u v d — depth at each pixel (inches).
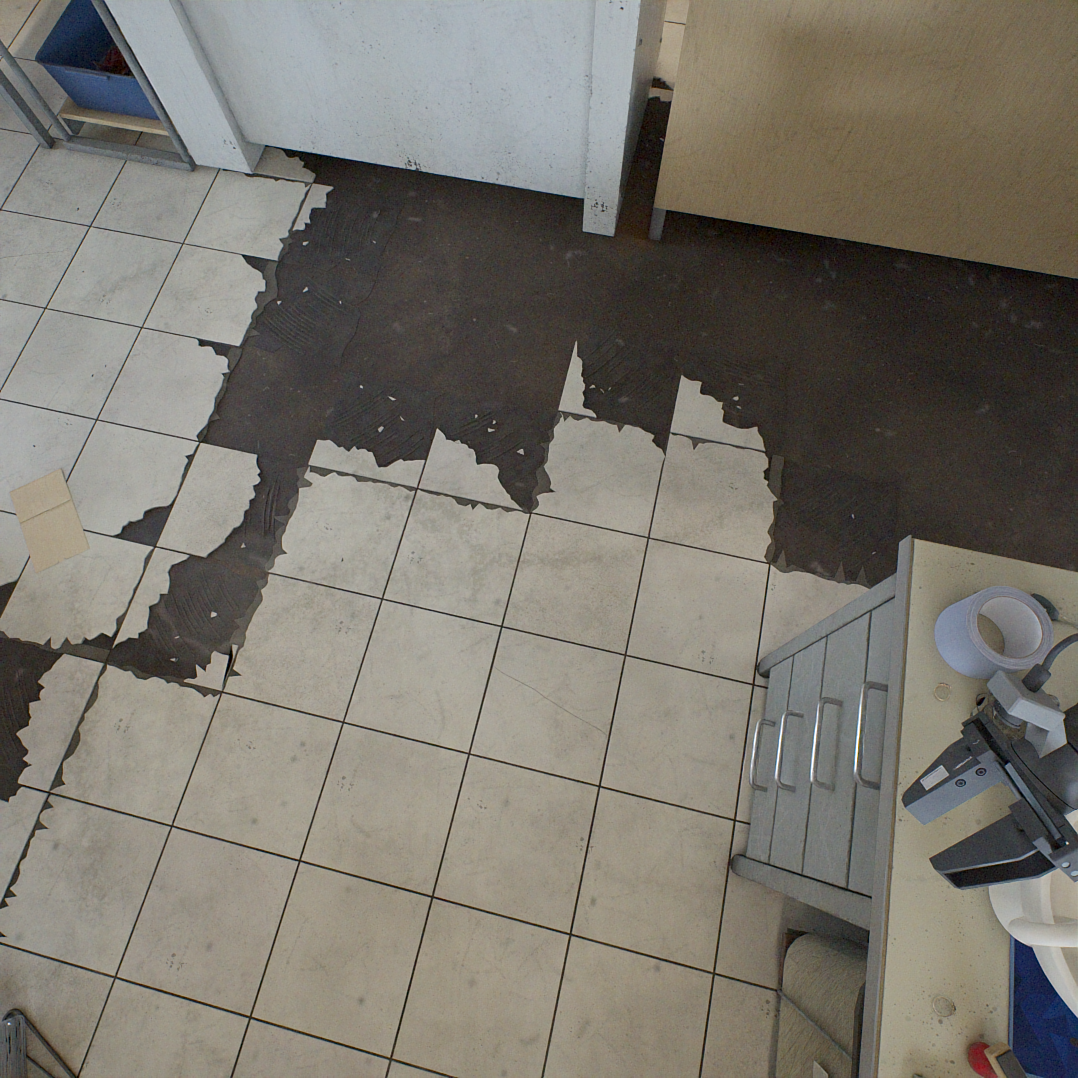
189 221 93.93
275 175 96.22
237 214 94.14
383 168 96.18
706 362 85.37
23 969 65.56
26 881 68.01
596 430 82.44
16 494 81.32
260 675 73.98
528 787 69.78
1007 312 86.46
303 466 82.05
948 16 59.98
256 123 88.75
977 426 81.53
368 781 70.29
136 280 90.98
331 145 89.20
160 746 71.85
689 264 89.86
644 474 80.48
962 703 37.14
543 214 92.99
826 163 75.20
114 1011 64.29
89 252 92.62
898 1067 32.00
